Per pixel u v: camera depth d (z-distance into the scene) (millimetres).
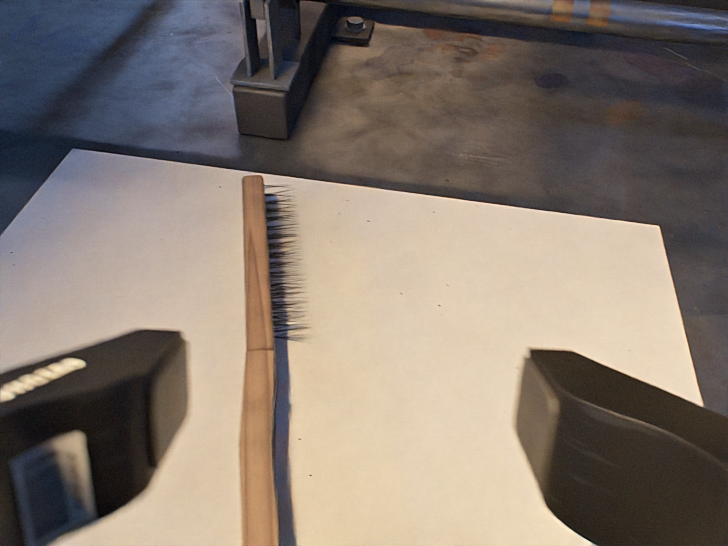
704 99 535
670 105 526
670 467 82
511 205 426
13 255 371
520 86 535
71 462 85
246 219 366
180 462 288
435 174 446
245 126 459
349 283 369
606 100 526
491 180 444
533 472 103
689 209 433
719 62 583
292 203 415
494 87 532
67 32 560
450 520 276
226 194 418
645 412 88
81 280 360
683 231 417
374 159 454
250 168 440
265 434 273
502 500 283
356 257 384
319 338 340
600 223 417
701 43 439
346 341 340
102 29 567
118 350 100
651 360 341
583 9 434
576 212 425
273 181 430
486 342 344
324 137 470
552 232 409
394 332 346
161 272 368
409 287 369
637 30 437
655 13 431
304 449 295
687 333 357
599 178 452
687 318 365
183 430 299
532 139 482
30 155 438
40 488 82
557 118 504
